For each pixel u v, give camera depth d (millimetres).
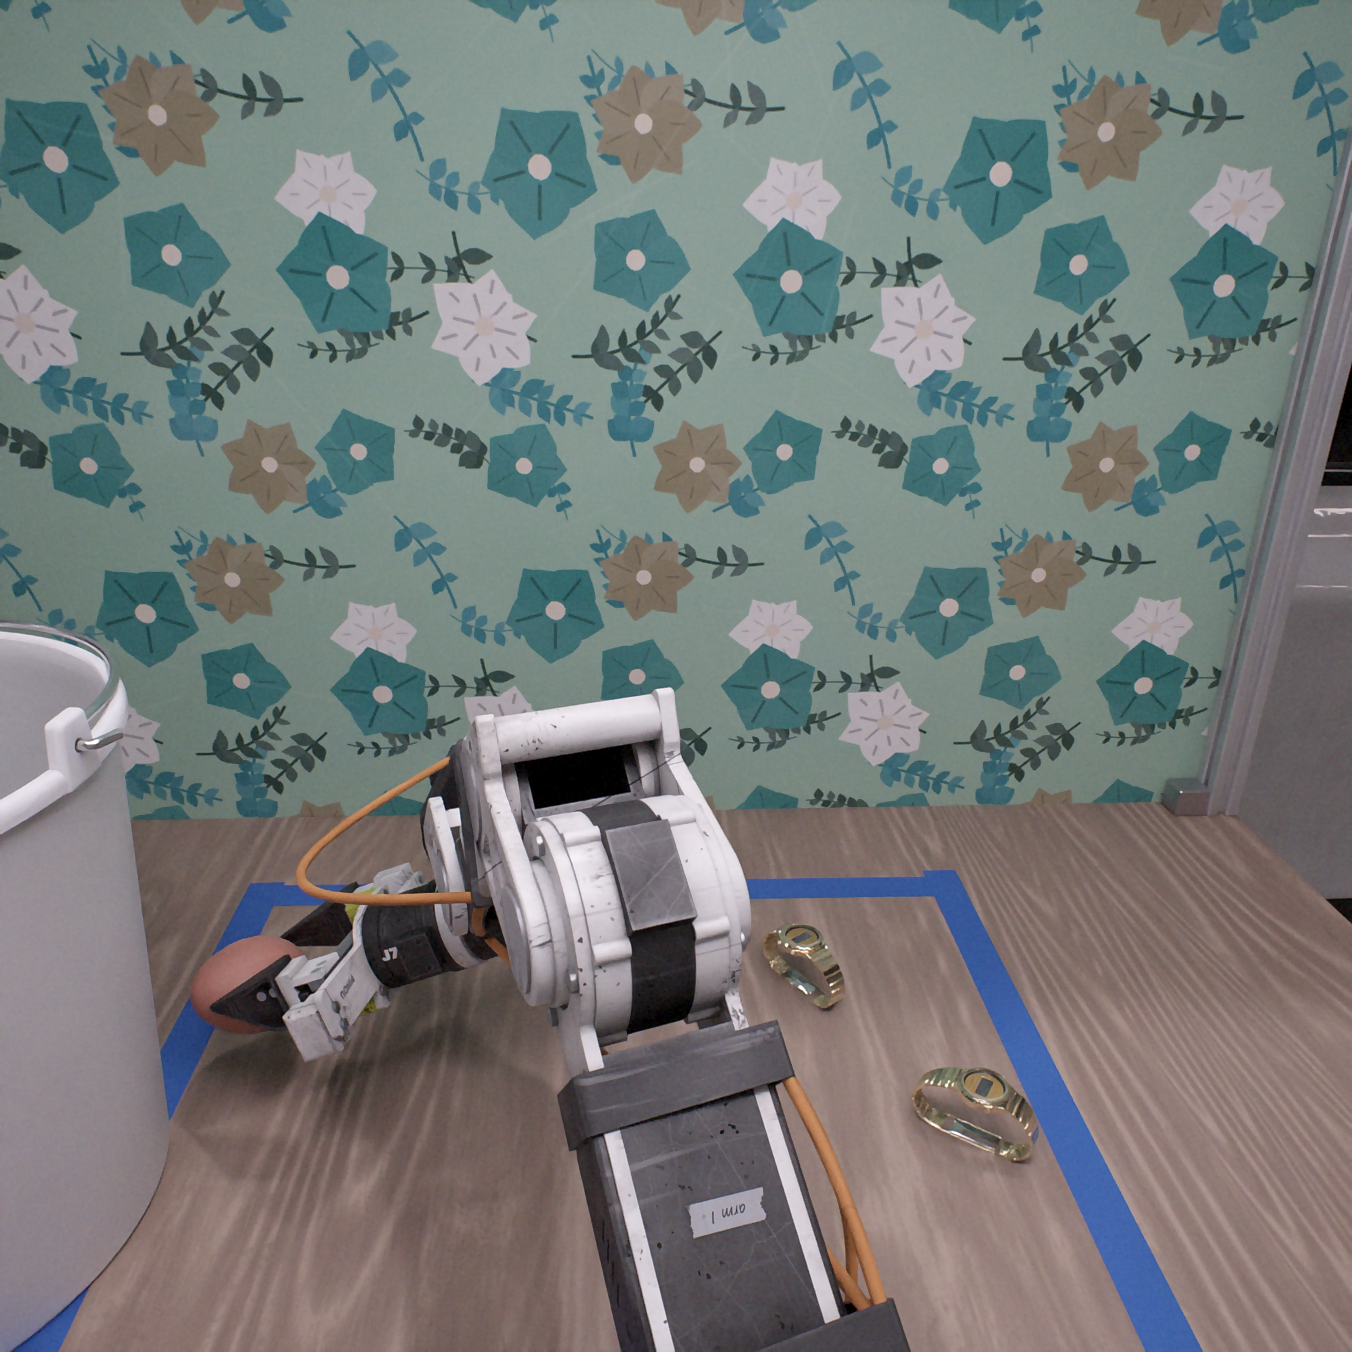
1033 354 837
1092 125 774
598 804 407
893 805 994
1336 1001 747
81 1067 500
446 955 608
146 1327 517
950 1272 549
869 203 787
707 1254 313
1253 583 913
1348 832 1445
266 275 784
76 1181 511
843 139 769
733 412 842
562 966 339
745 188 778
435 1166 607
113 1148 534
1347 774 1397
